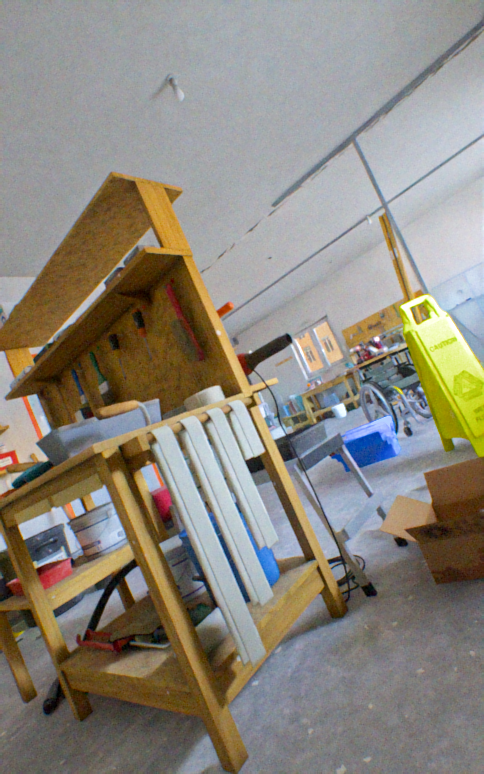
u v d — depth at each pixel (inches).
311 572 50.77
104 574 64.04
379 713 35.29
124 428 48.17
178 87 106.50
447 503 59.46
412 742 31.36
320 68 125.59
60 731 54.59
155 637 48.62
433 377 97.33
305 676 44.11
